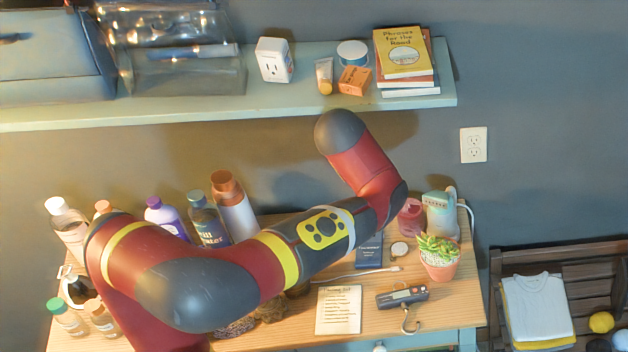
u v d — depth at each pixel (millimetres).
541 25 1522
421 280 1733
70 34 1199
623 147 1885
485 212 1988
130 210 1714
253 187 1734
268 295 964
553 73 1635
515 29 1517
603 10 1523
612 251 2143
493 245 2119
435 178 1837
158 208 1549
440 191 1678
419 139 1716
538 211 2031
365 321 1652
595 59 1626
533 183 1929
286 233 989
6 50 1187
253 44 1416
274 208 1807
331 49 1432
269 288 957
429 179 1835
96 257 898
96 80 1249
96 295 1596
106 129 1513
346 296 1678
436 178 1837
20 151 1514
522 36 1535
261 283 941
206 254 905
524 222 2059
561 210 2049
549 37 1551
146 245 889
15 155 1520
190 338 1101
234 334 1587
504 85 1634
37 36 1189
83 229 1547
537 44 1560
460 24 1479
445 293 1719
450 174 1836
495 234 2078
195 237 1734
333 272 1719
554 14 1506
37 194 1617
